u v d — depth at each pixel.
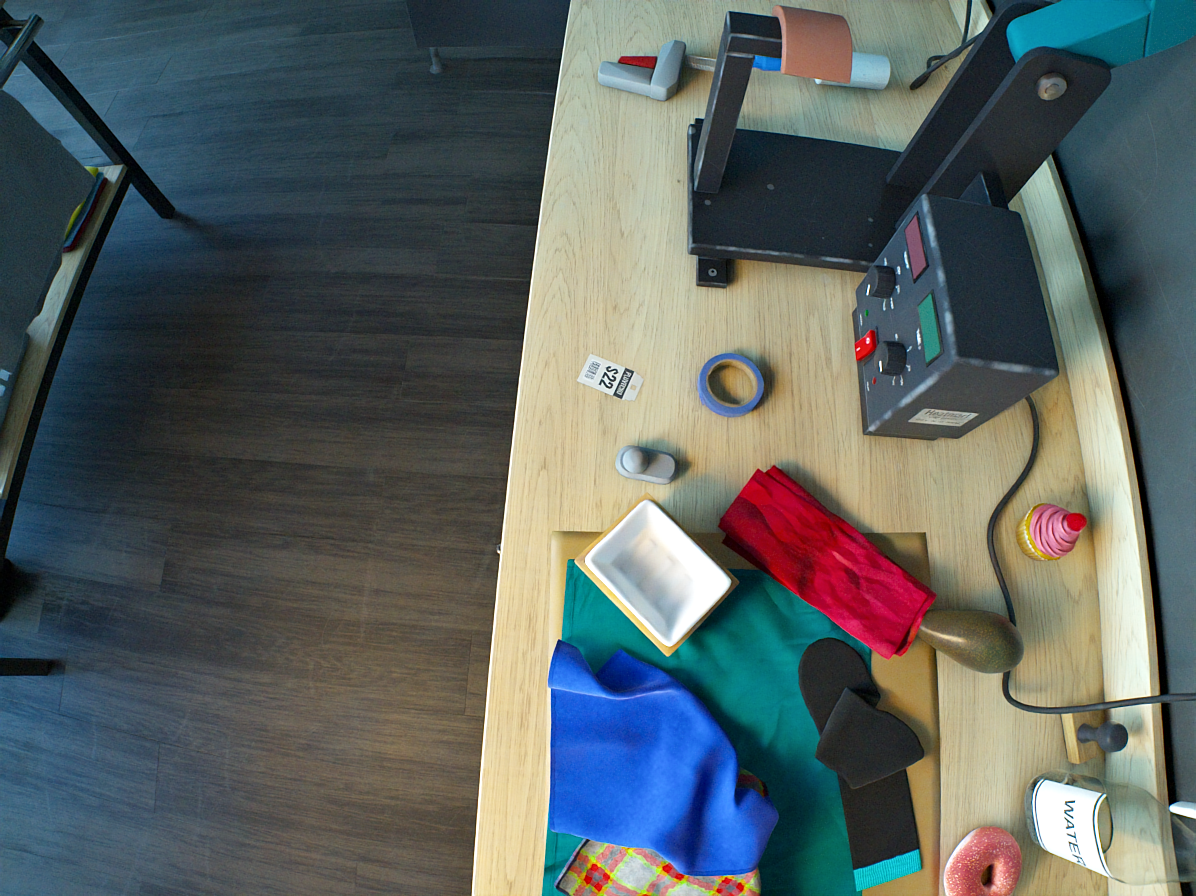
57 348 1.312
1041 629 0.592
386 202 1.712
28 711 1.267
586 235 0.731
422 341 1.575
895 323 0.564
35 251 1.070
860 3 0.893
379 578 1.395
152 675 1.312
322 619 1.365
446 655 1.346
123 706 1.286
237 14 2.035
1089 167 0.658
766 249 0.690
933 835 0.531
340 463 1.477
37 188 1.047
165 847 1.188
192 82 1.913
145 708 1.287
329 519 1.435
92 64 1.986
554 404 0.666
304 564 1.402
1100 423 0.621
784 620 0.598
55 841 1.175
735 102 0.577
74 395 1.532
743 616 0.599
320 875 1.190
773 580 0.610
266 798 1.238
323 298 1.615
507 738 0.565
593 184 0.755
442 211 1.700
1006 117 0.506
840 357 0.685
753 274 0.717
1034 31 0.450
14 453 1.192
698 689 0.579
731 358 0.670
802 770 0.554
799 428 0.659
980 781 0.546
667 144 0.777
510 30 1.720
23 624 1.334
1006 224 0.499
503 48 1.916
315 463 1.476
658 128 0.786
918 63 0.849
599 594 0.605
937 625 0.563
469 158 1.760
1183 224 0.518
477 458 1.482
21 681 1.289
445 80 1.868
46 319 1.294
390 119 1.815
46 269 1.109
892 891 0.516
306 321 1.594
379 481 1.464
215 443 1.490
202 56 1.959
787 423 0.661
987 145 0.546
